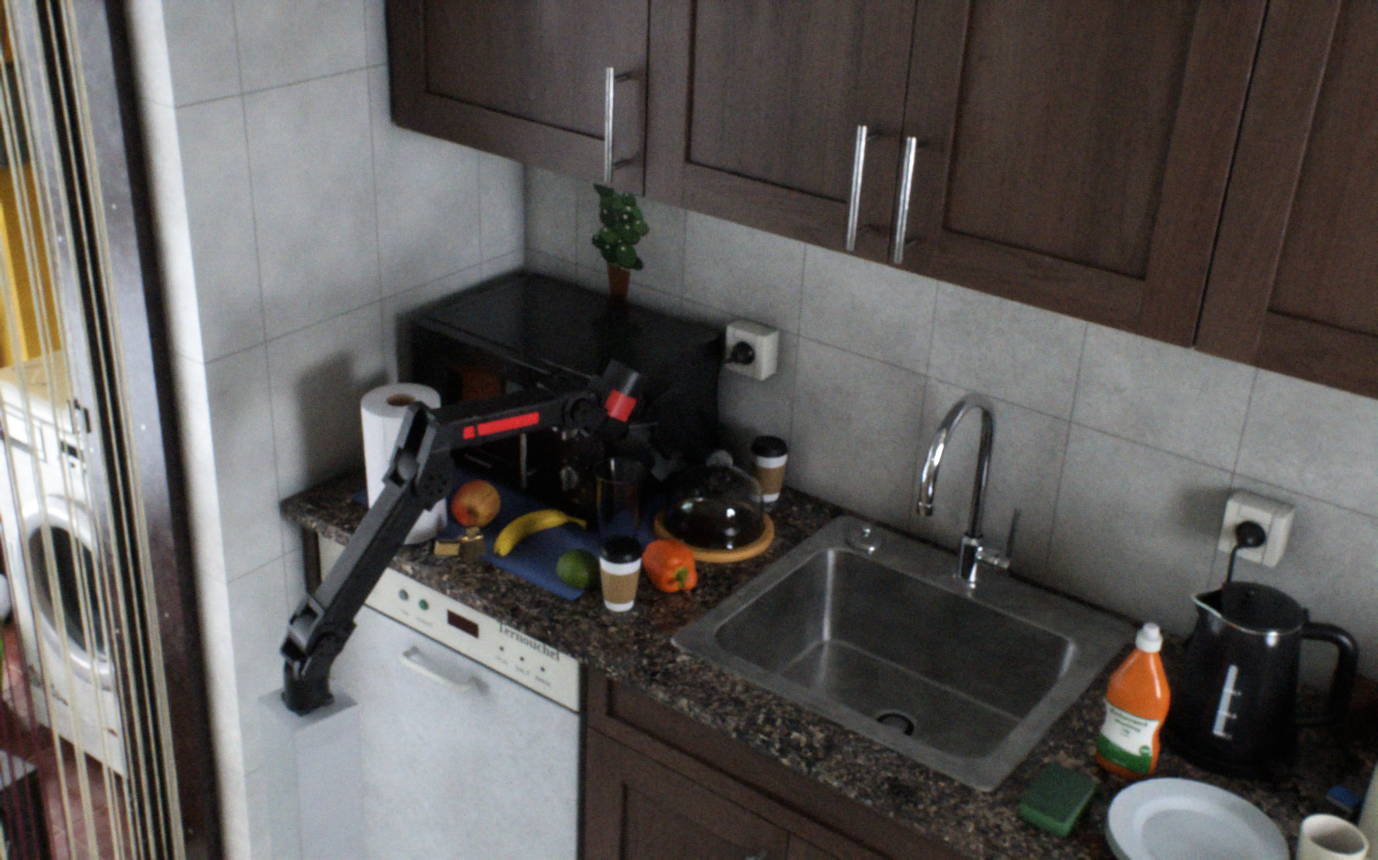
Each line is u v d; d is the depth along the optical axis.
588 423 2.272
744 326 2.673
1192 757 2.112
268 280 2.491
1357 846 1.896
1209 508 2.297
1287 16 1.692
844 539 2.607
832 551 2.581
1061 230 1.937
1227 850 1.938
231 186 2.379
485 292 2.829
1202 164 1.797
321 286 2.585
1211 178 1.796
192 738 2.794
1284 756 2.120
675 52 2.194
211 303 2.414
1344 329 1.769
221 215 2.380
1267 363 1.829
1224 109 1.762
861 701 2.493
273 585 2.703
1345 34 1.672
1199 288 1.847
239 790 2.817
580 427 2.276
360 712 2.803
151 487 2.594
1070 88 1.870
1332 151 1.717
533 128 2.406
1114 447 2.356
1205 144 1.788
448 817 2.743
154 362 2.467
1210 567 2.329
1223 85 1.755
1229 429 2.238
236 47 2.315
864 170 2.070
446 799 2.729
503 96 2.433
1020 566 2.531
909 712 2.470
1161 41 1.787
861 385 2.602
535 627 2.350
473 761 2.643
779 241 2.605
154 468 2.568
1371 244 1.725
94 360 2.560
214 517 2.566
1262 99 1.735
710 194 2.240
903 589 2.534
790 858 2.236
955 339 2.461
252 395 2.535
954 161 1.994
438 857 2.804
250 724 2.763
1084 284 1.933
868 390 2.596
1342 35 1.674
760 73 2.128
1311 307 1.786
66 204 2.131
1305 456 2.186
